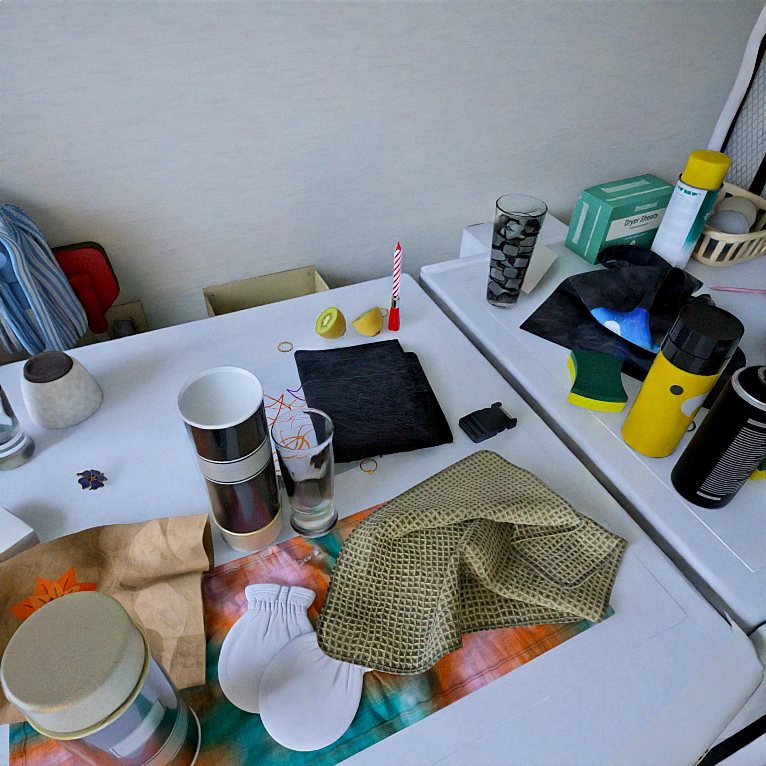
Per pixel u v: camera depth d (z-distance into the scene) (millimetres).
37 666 283
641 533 580
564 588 516
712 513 607
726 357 555
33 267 733
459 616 476
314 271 1014
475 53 888
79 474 589
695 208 887
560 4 898
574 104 1036
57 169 737
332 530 566
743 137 1114
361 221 994
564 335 820
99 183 770
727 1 1039
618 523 587
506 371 786
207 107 768
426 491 602
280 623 489
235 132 805
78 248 793
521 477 603
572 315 864
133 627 310
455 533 566
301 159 874
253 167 849
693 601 527
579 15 925
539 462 643
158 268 885
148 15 676
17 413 668
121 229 822
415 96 890
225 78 755
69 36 656
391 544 551
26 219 714
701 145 1261
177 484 602
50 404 632
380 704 451
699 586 567
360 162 921
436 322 835
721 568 560
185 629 483
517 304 886
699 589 568
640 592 530
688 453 600
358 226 998
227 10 707
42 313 729
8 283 721
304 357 741
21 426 654
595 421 704
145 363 742
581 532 567
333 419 653
